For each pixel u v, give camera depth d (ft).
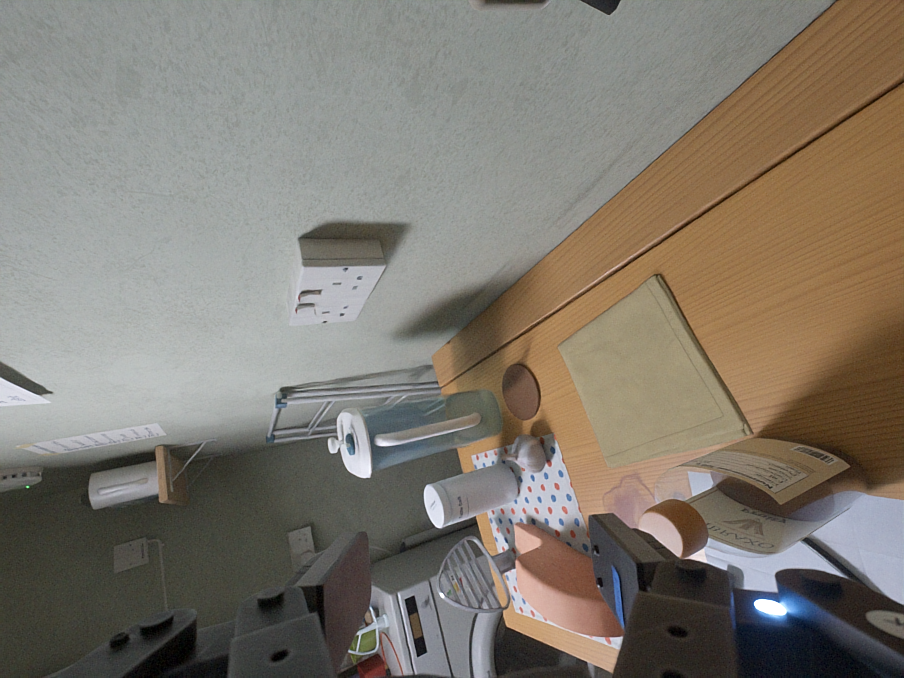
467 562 2.392
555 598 1.702
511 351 2.255
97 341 1.596
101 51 0.695
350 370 2.949
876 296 0.987
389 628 3.893
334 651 0.300
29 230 1.008
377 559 5.621
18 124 0.774
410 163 1.126
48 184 0.902
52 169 0.871
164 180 0.964
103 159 0.876
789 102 1.085
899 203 0.942
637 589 0.282
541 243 1.817
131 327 1.561
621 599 0.320
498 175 1.279
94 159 0.871
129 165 0.904
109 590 4.428
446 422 2.016
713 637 0.170
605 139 1.250
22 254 1.076
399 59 0.835
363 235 1.394
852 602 0.216
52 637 4.165
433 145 1.085
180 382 2.262
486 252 1.759
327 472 5.751
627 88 1.077
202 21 0.688
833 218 1.035
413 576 4.188
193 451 4.319
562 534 2.060
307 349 2.302
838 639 0.205
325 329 2.095
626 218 1.536
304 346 2.245
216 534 4.969
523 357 2.171
